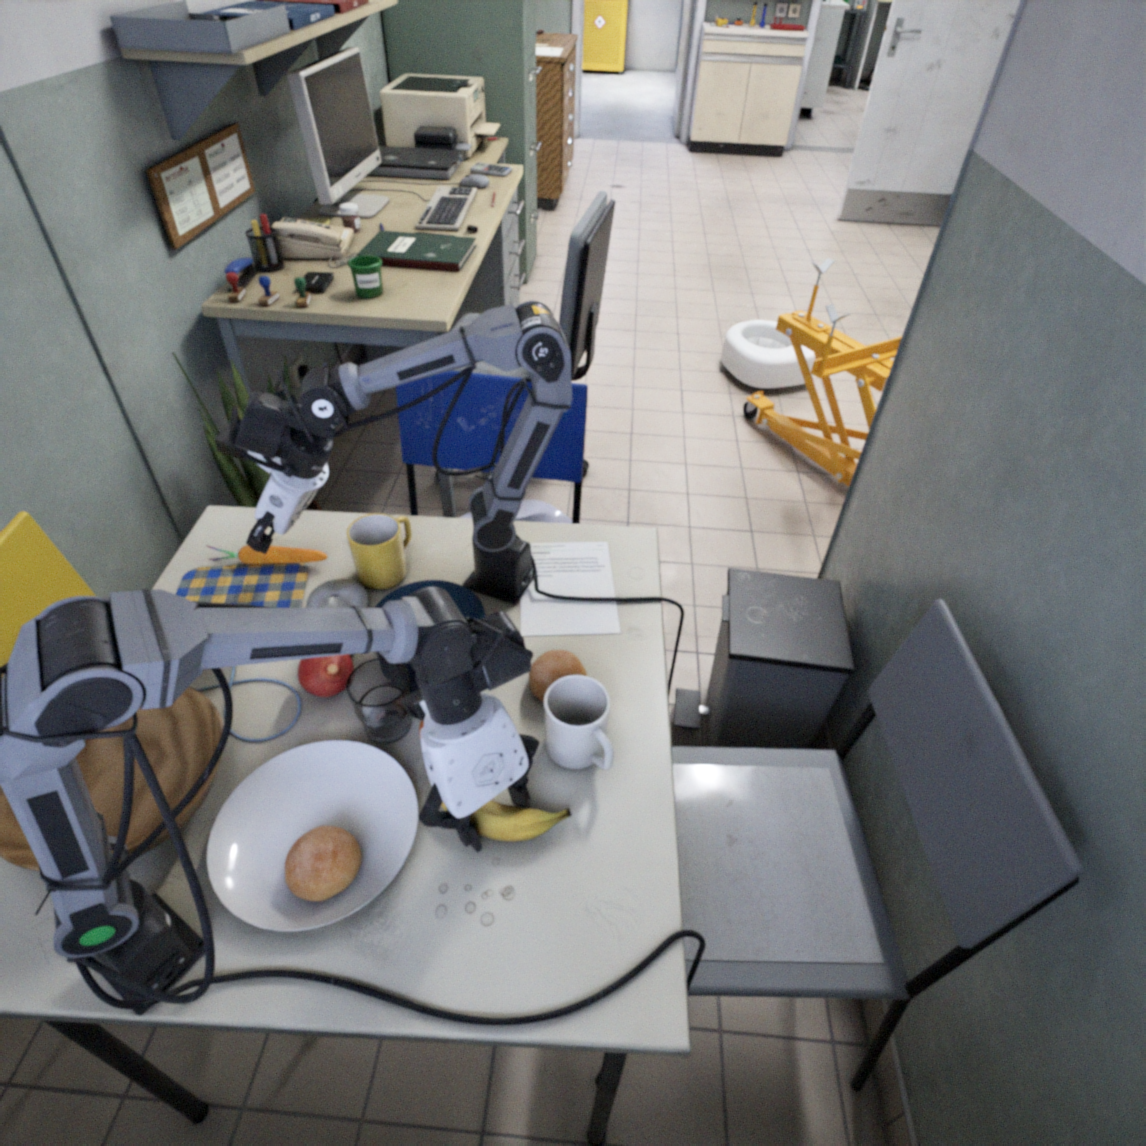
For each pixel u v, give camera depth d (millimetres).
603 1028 705
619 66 8619
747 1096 1288
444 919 775
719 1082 1302
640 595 1146
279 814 853
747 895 1093
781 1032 1363
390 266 2111
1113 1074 756
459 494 2547
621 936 768
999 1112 947
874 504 1550
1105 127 883
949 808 941
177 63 1685
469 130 3065
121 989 712
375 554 1082
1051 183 987
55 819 554
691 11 5864
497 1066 1309
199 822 847
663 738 952
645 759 928
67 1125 1228
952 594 1178
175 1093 1141
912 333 1417
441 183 2714
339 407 881
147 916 687
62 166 1472
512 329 855
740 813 1191
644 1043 697
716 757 1269
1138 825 747
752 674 1530
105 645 499
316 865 761
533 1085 1290
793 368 3058
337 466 2647
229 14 1839
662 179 5502
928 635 1038
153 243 1773
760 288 4000
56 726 486
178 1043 1319
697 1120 1260
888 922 1072
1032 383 996
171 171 1786
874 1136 1251
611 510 2508
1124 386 816
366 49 3058
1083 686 847
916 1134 1163
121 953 662
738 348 3102
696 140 6006
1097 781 812
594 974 740
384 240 2195
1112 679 800
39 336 1446
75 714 488
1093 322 878
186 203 1857
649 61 8899
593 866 823
